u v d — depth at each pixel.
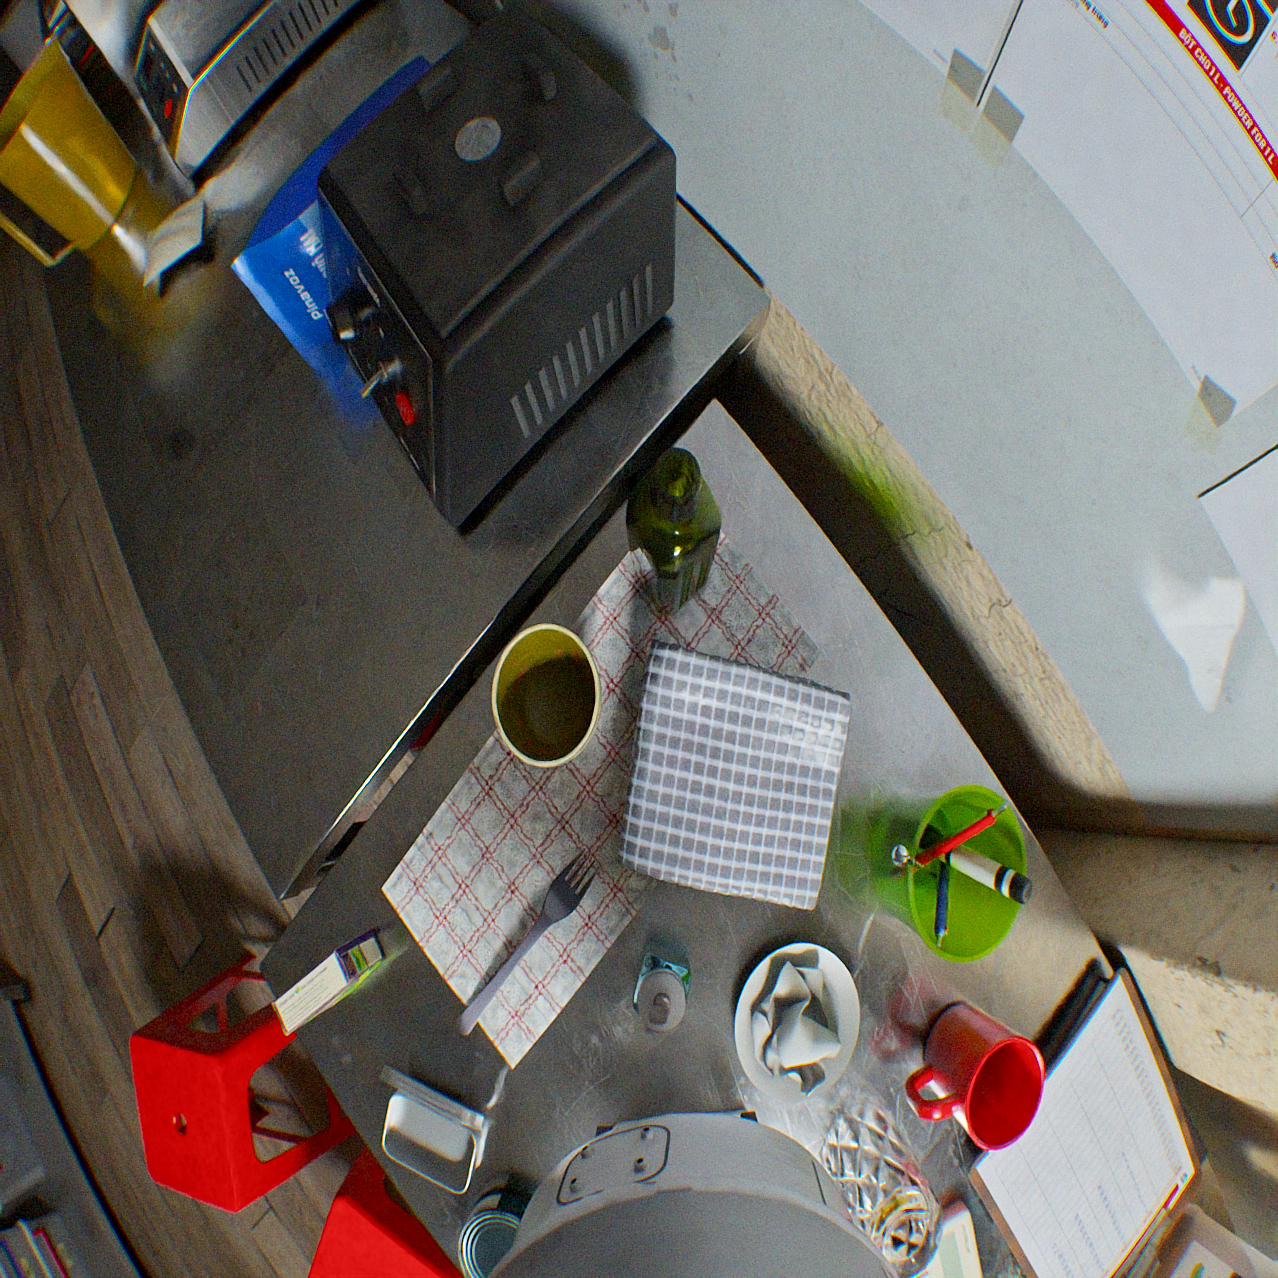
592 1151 0.112
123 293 0.658
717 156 0.531
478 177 0.407
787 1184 0.096
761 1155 0.104
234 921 1.351
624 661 0.551
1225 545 0.290
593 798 0.539
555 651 0.528
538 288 0.411
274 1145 1.280
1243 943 0.327
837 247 0.483
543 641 0.512
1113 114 0.214
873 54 0.325
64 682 1.464
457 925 0.533
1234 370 0.227
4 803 1.440
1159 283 0.247
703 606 0.552
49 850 1.408
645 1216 0.068
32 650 1.489
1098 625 0.458
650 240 0.467
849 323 0.535
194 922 1.356
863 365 0.556
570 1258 0.064
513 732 0.502
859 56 0.335
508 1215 0.475
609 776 0.540
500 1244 0.473
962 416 0.477
